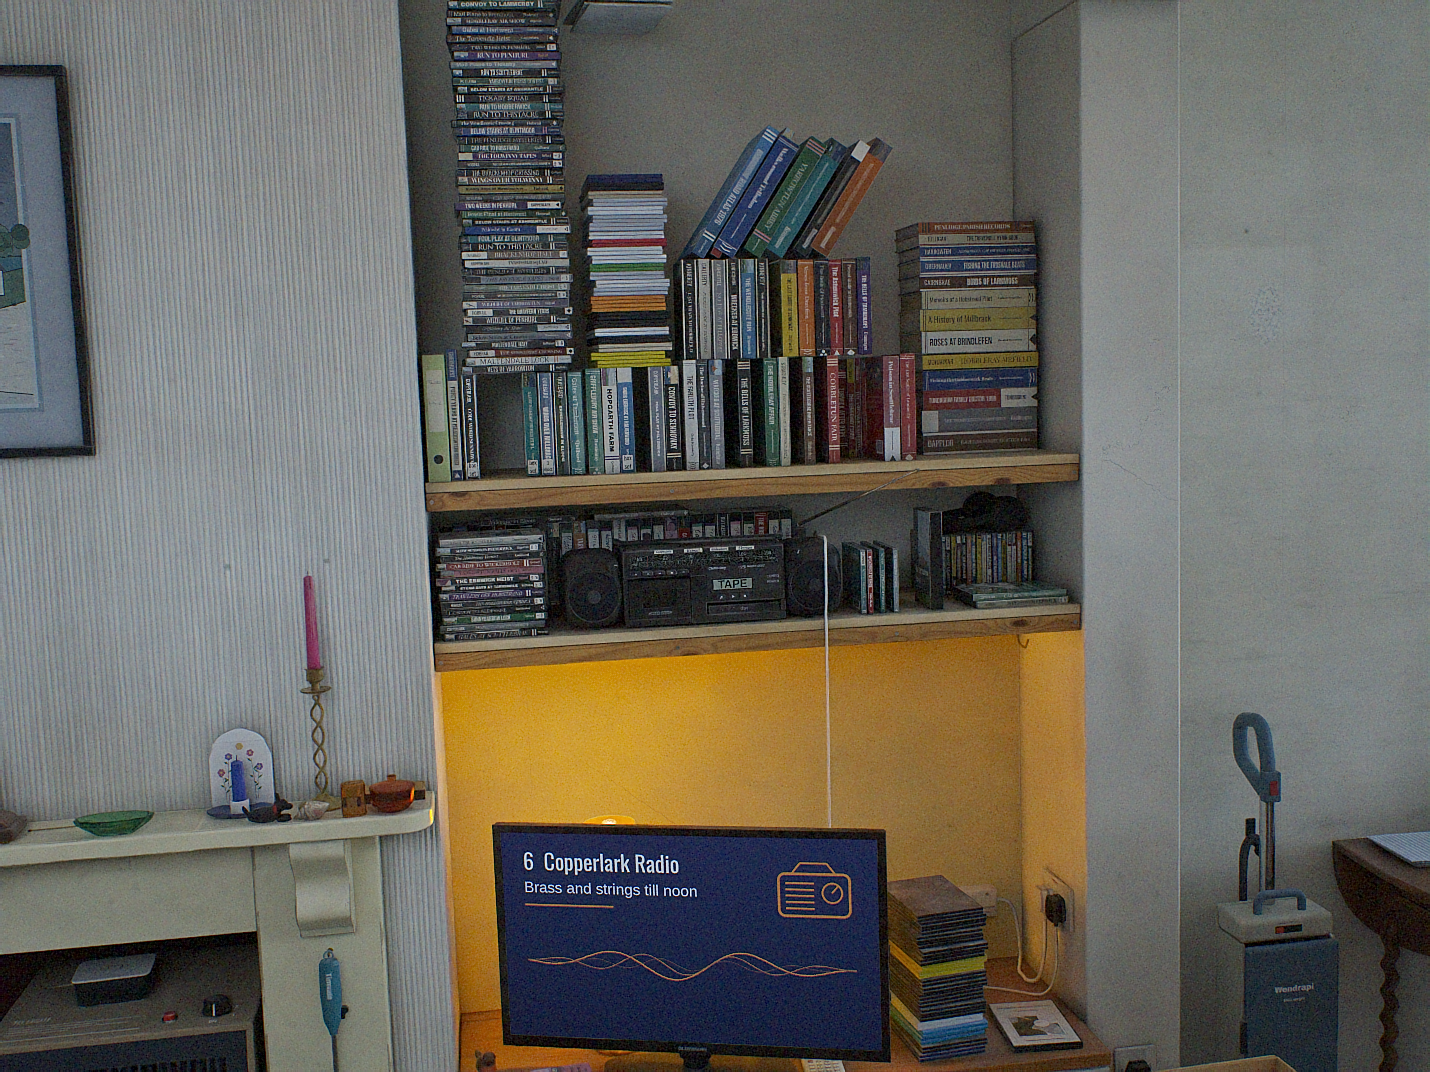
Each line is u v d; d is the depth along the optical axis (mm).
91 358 2331
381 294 2395
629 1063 2734
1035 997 2996
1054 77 2791
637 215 2612
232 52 2320
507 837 2695
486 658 2615
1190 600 3198
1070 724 2876
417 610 2456
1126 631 2803
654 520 2869
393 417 2418
